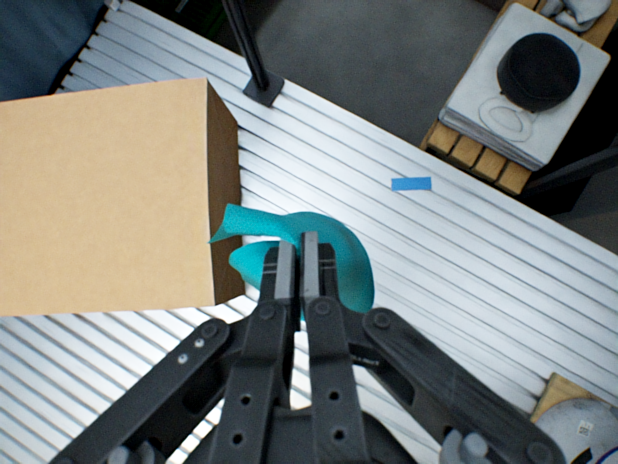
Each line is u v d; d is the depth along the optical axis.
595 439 0.476
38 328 0.639
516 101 0.834
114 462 0.081
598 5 0.889
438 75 1.410
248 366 0.092
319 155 0.628
